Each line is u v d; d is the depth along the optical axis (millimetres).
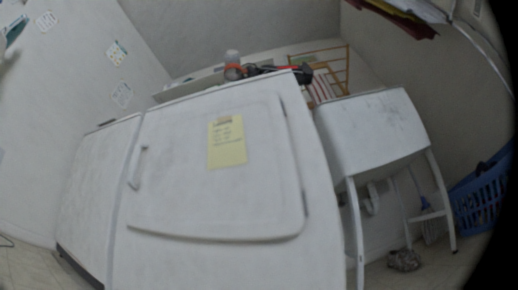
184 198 390
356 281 267
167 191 418
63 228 490
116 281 295
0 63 286
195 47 2038
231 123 480
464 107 273
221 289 249
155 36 1855
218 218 334
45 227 463
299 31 1817
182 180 424
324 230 264
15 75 424
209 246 322
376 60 1185
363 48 1348
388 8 434
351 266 576
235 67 756
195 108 618
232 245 310
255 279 248
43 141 635
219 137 465
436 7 247
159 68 2165
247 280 251
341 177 520
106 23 1253
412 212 557
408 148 405
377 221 670
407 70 783
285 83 536
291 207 296
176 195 402
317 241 256
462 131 301
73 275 319
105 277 309
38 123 612
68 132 846
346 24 1501
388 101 530
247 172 378
